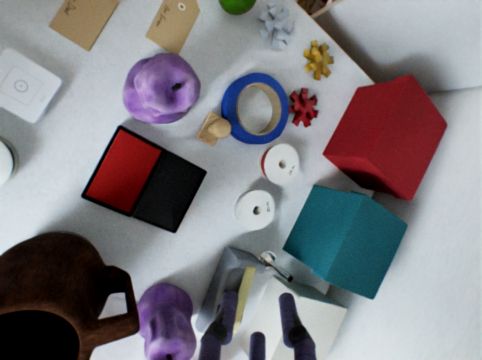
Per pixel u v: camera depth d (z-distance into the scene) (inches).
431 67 21.31
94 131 14.27
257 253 19.83
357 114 19.91
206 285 18.47
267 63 17.90
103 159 14.52
